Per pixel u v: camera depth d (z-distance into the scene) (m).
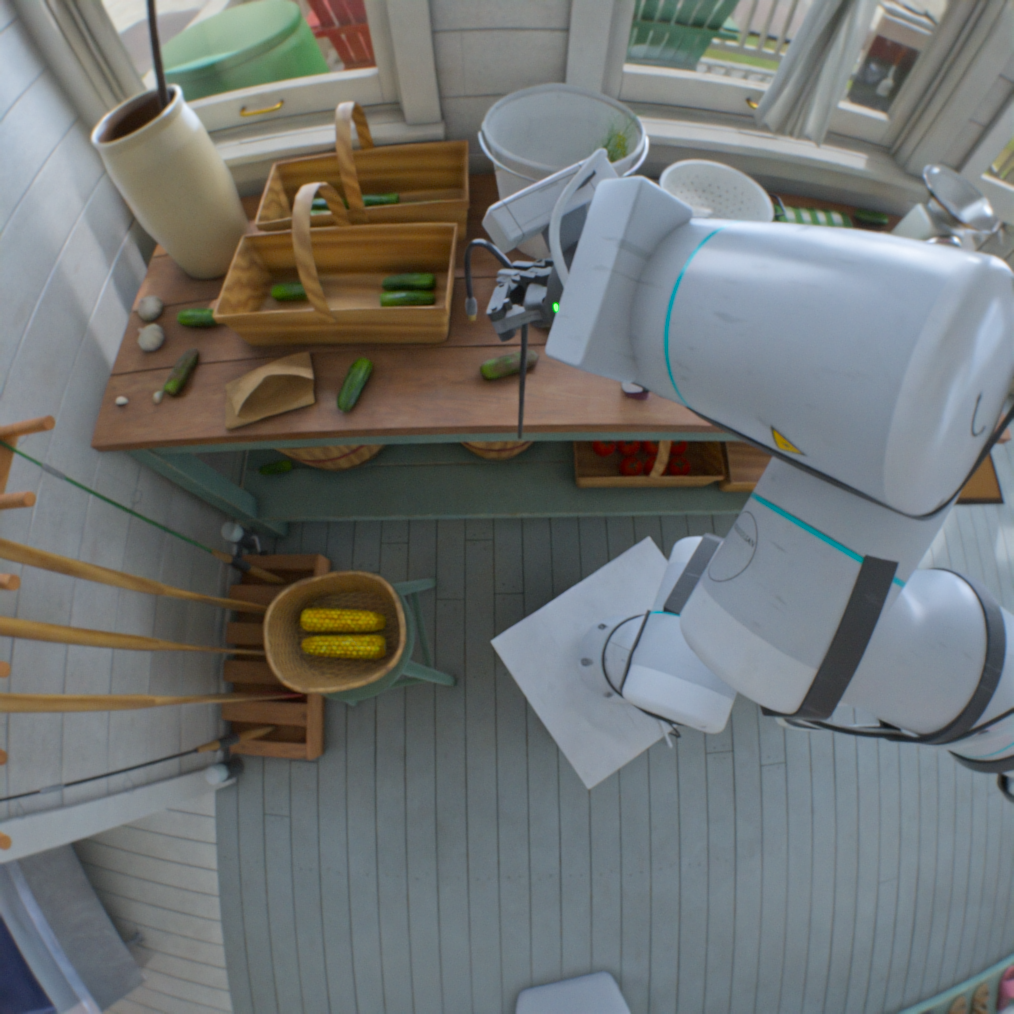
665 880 1.288
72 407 0.823
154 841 1.287
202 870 1.269
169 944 1.181
